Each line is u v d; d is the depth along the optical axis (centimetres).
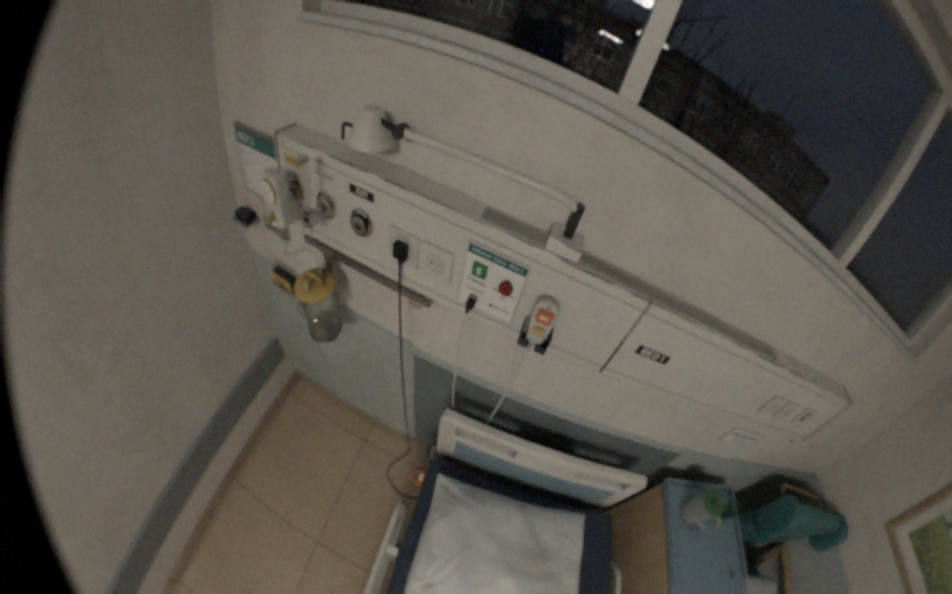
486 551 77.4
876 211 49.0
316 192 59.5
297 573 80.9
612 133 50.9
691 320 62.1
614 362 72.7
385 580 99.4
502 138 54.7
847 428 90.5
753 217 53.5
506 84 49.0
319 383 143.6
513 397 102.9
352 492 121.6
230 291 82.6
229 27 42.3
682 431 100.4
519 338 67.4
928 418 65.8
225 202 70.8
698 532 94.2
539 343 68.6
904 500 62.6
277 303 106.4
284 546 85.6
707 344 64.6
